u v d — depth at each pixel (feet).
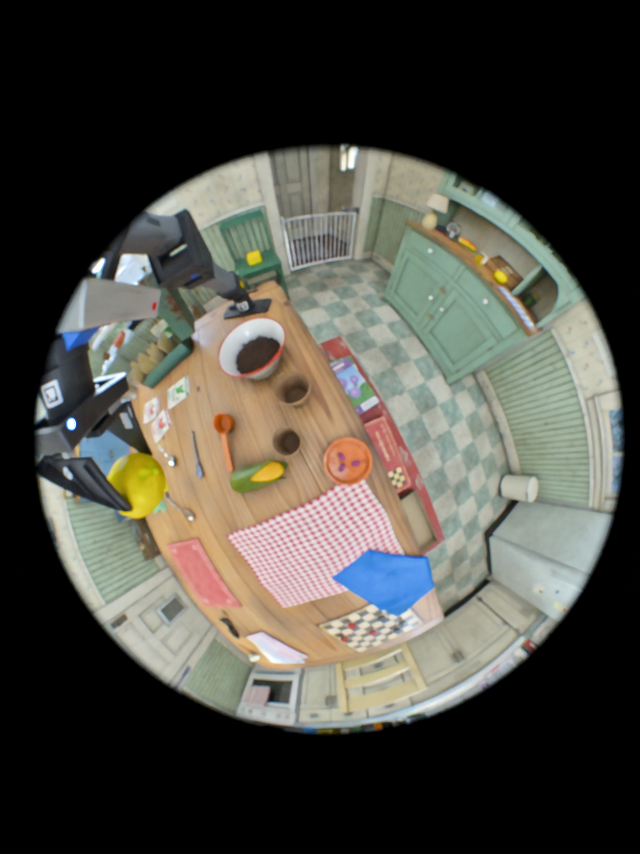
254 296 1.446
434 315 3.007
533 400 2.250
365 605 1.108
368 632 1.046
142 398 1.313
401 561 1.125
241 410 1.294
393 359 3.974
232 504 1.213
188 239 0.243
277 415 1.291
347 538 1.191
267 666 0.914
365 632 1.046
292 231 4.214
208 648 1.909
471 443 3.761
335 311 4.136
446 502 3.596
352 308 4.158
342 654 0.998
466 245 1.267
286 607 1.103
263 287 1.462
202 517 1.192
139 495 0.292
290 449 1.251
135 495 0.280
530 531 2.050
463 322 2.416
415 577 1.136
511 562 2.119
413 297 3.214
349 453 1.243
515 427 3.112
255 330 1.216
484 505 3.568
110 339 1.883
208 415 1.289
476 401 3.895
